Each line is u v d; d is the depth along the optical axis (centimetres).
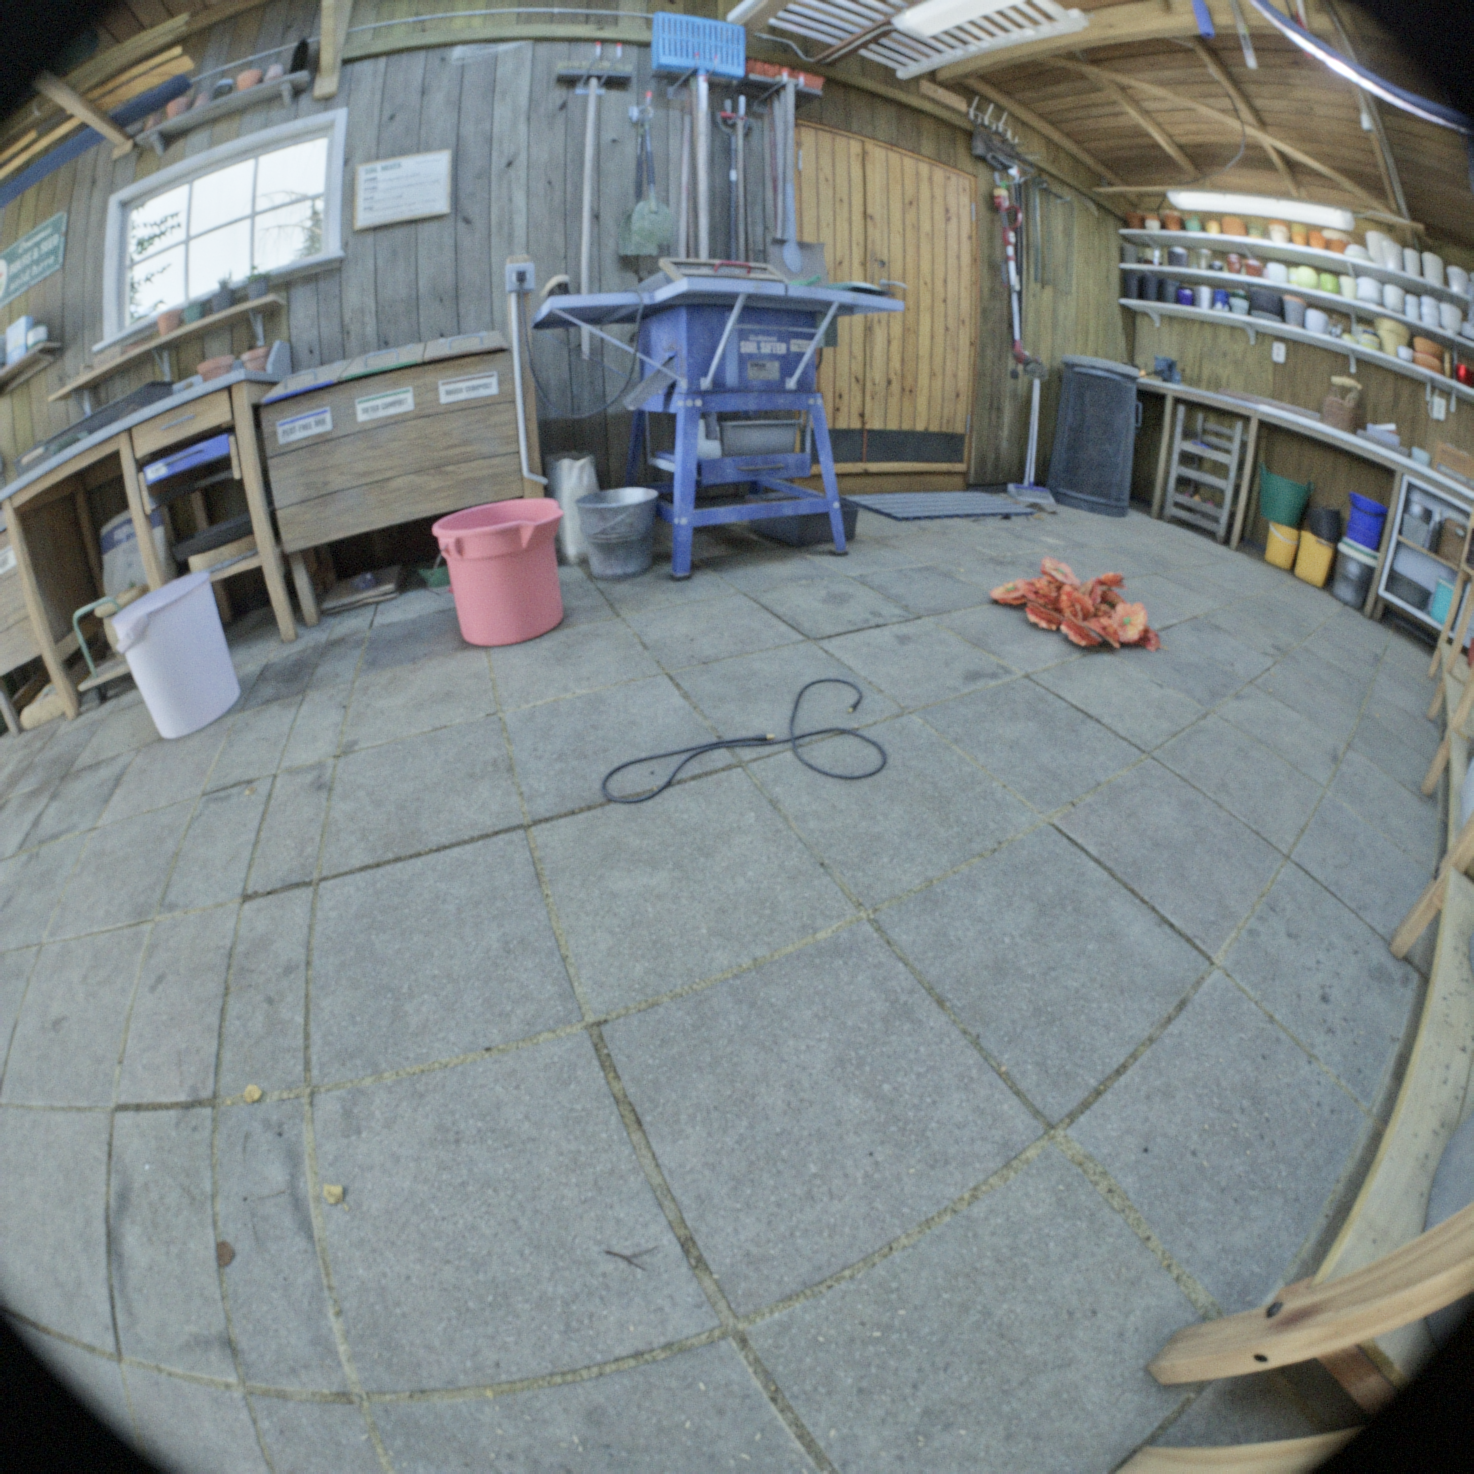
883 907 71.1
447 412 151.1
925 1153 43.7
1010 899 70.5
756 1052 54.8
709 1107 49.4
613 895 73.5
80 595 122.4
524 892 73.3
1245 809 80.3
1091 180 235.1
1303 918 57.8
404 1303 27.6
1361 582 193.9
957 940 65.7
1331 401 177.5
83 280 73.5
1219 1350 13.0
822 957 65.0
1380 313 125.1
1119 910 66.5
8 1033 28.9
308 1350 19.5
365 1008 55.3
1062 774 92.5
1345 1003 43.5
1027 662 128.7
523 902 71.8
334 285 141.2
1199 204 178.8
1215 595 185.6
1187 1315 21.3
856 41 129.8
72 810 76.5
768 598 161.1
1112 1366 20.0
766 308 150.9
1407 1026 35.1
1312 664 134.6
